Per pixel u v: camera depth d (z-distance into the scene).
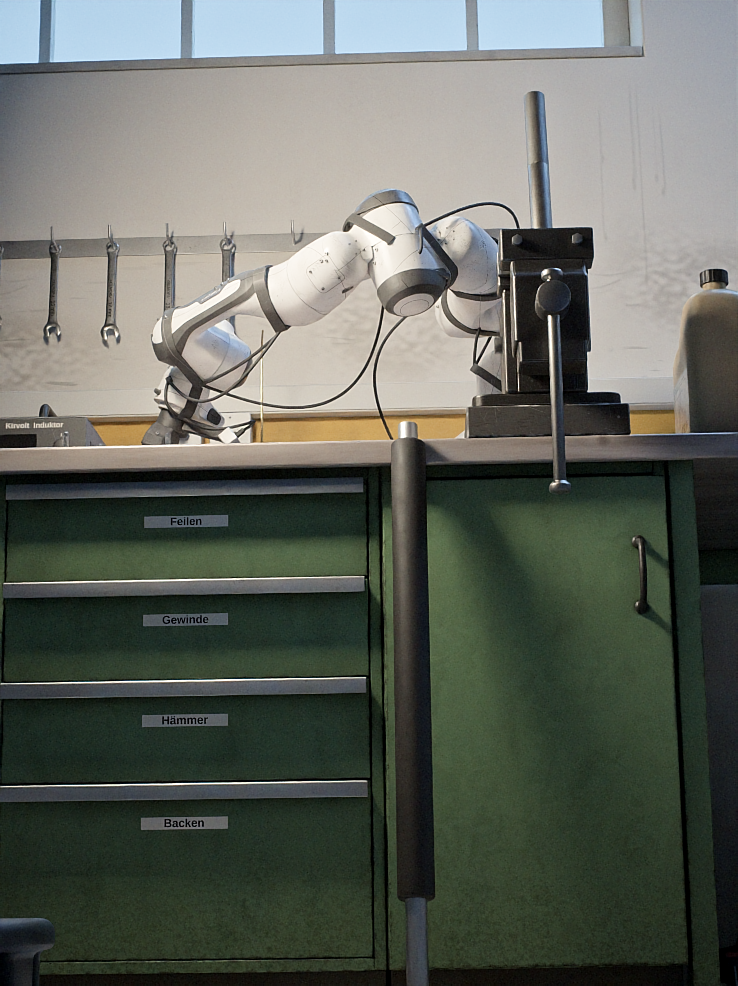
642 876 2.692
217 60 3.964
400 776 2.559
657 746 2.734
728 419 2.891
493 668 2.766
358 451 2.814
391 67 3.950
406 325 3.820
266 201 3.890
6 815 2.756
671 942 2.670
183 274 3.859
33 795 2.728
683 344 2.962
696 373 2.914
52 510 2.859
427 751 2.574
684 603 2.798
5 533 2.853
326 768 2.758
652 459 2.803
